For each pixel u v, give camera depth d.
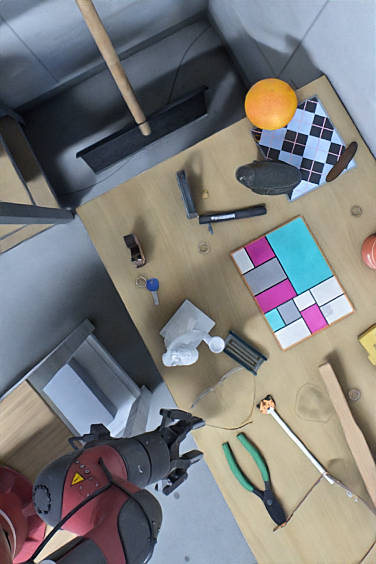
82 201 2.240
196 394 1.306
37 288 2.202
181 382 1.310
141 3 1.860
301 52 1.486
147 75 2.297
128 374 2.159
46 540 0.790
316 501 1.274
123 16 1.885
